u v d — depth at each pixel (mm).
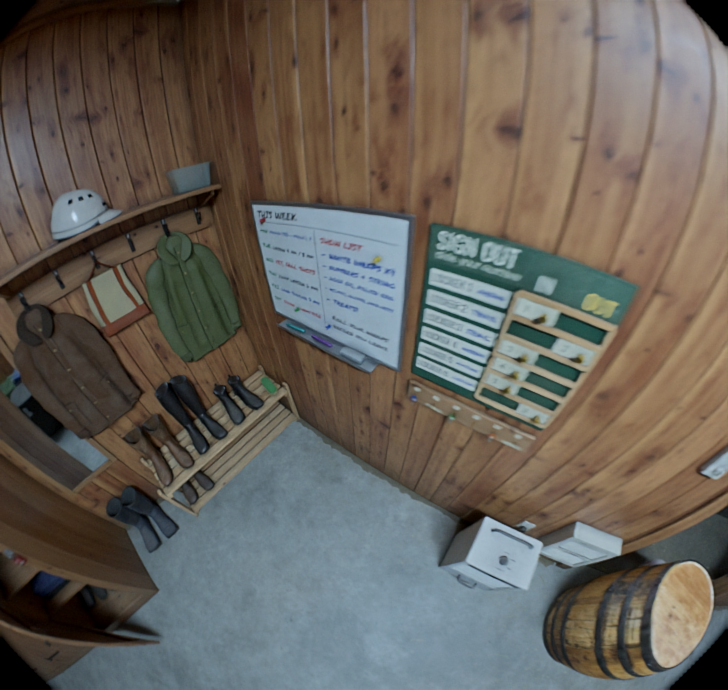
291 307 1250
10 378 585
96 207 665
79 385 862
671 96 157
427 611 1051
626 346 460
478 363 767
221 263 1461
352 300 961
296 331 1253
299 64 533
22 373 612
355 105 545
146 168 880
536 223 476
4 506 381
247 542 1377
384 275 809
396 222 680
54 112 410
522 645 775
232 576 1187
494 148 440
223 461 1770
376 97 505
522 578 783
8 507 402
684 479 429
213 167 1036
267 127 735
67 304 793
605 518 725
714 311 273
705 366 322
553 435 729
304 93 590
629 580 553
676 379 390
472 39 314
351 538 1435
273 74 591
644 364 443
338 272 924
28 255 572
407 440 1305
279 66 564
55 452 819
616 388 520
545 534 1036
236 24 507
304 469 1825
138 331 1157
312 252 947
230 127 826
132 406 1228
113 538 1048
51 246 617
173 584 1065
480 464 1049
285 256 1059
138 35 478
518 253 528
